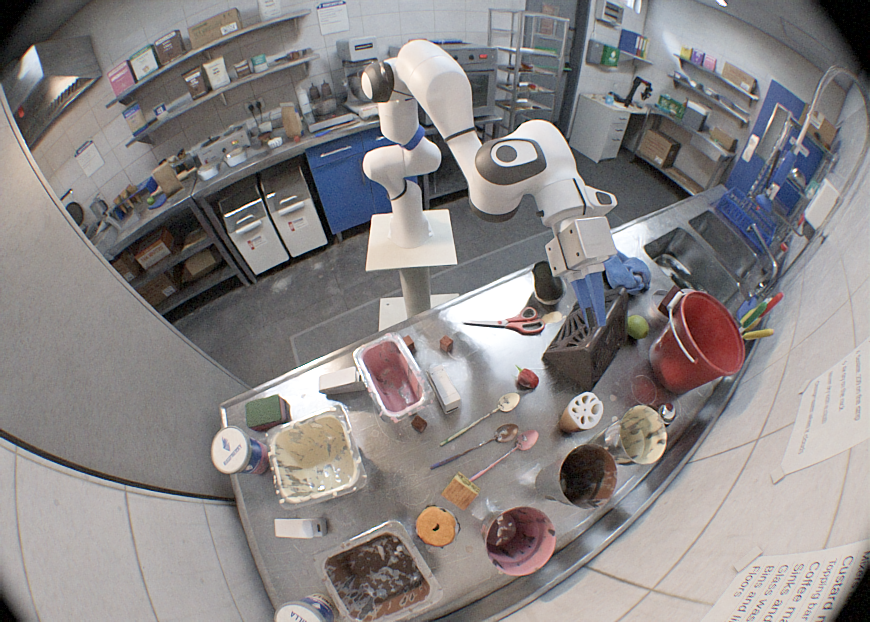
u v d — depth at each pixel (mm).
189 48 965
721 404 447
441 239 1129
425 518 463
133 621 104
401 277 1301
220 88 1199
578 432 560
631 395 591
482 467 539
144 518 249
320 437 569
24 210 135
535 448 551
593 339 535
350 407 620
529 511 375
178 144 1434
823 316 215
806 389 180
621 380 615
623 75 2525
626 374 622
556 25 1916
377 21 1439
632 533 331
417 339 708
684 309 573
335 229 2083
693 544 190
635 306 730
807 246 411
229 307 1952
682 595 130
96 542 137
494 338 699
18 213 122
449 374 654
